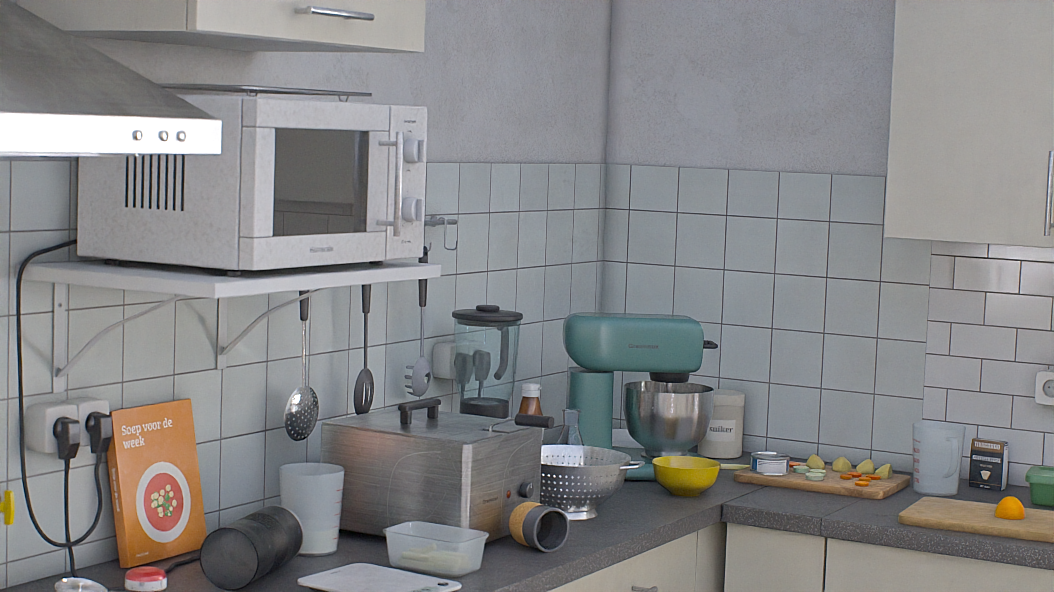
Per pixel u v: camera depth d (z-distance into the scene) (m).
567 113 4.336
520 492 3.335
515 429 3.320
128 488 3.022
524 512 3.263
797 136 4.269
